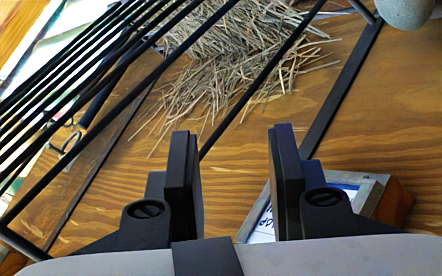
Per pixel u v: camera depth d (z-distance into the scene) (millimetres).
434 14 707
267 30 938
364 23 820
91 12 3764
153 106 1143
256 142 841
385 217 562
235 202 794
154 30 1159
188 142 205
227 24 974
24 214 1336
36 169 1453
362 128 700
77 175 1235
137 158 1079
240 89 958
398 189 569
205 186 868
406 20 640
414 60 701
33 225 1258
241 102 701
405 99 675
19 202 590
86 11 3789
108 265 137
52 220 1198
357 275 125
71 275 134
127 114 1218
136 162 1072
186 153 195
